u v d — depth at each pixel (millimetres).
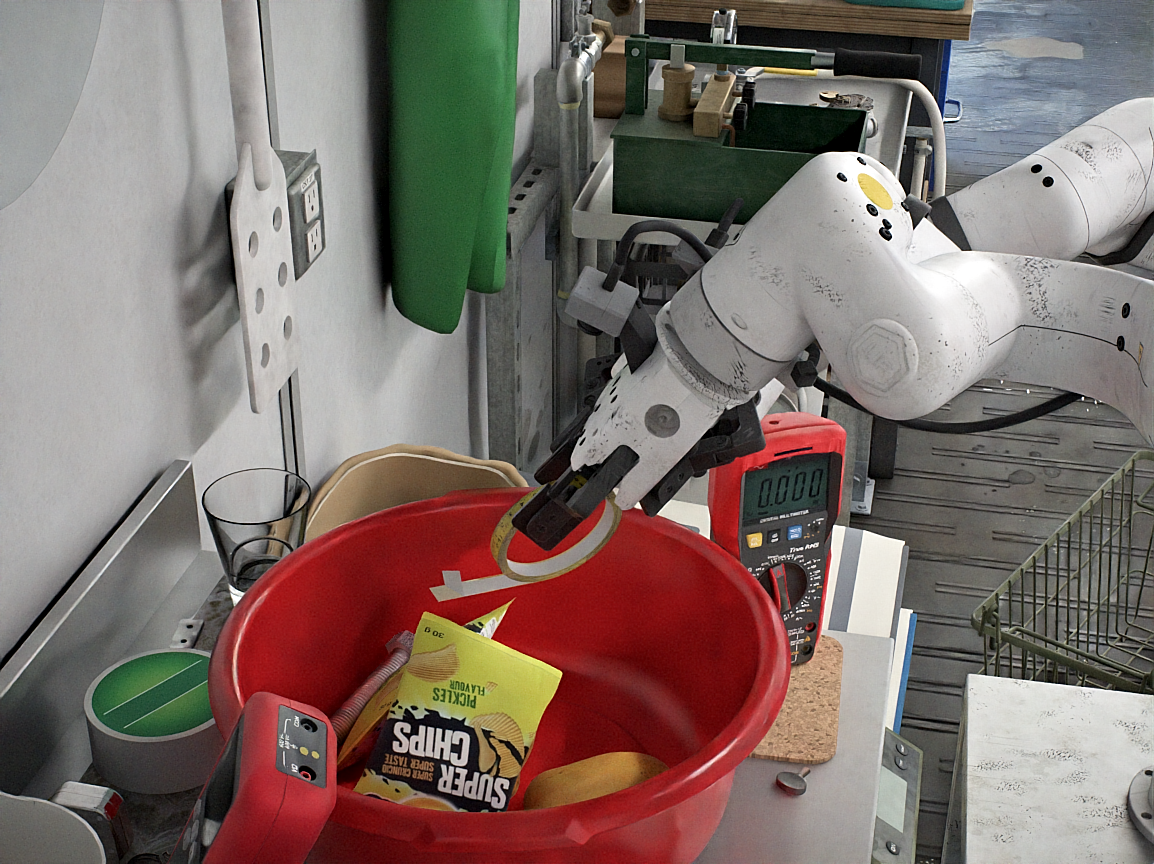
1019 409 3624
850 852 1246
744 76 2644
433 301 2068
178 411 1565
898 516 3264
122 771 1289
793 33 3019
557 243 2628
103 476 1433
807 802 1291
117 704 1306
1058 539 2631
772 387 1202
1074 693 1587
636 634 1385
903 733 2719
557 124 2591
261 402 1581
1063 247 1342
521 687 1238
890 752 1897
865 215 954
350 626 1362
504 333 2489
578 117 2579
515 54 2020
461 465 1968
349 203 1957
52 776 1312
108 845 1218
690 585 1332
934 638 2934
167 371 1533
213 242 1600
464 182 1993
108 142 1378
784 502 1342
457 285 2054
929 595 3042
